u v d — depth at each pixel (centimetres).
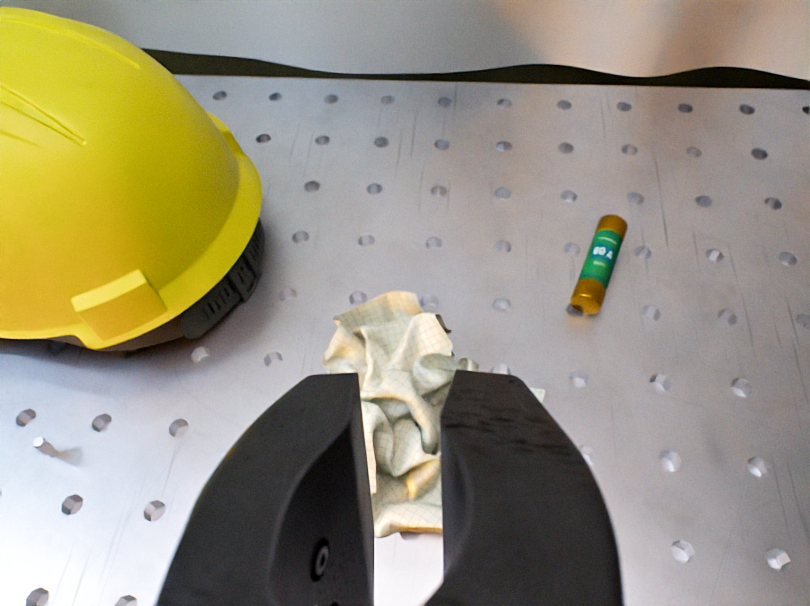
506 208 51.6
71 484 40.8
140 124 38.3
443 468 14.4
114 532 39.1
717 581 36.5
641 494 39.2
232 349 45.6
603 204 51.5
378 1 55.2
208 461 41.3
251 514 11.5
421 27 56.9
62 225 36.8
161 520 39.4
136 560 38.2
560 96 58.4
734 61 59.3
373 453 36.4
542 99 58.3
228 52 63.0
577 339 45.0
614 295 46.9
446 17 56.1
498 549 10.7
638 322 45.6
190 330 44.4
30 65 36.4
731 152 54.0
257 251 48.7
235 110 59.0
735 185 52.0
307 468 12.6
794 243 48.8
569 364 44.0
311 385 15.8
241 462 12.8
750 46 57.8
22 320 40.6
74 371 45.1
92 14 61.4
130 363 45.3
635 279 47.5
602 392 42.8
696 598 36.0
